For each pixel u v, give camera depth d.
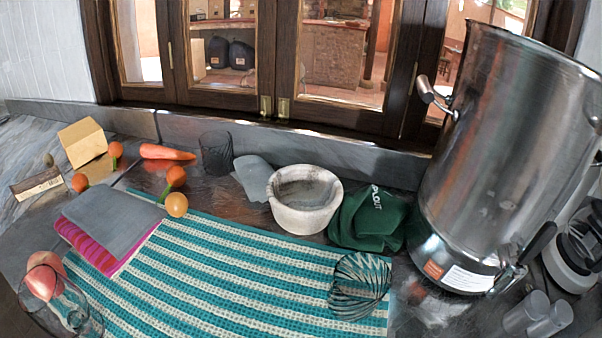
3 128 0.806
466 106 0.285
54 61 0.704
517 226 0.258
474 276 0.329
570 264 0.338
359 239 0.463
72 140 0.570
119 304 0.317
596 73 0.128
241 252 0.440
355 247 0.450
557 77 0.163
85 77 0.709
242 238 0.465
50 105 0.811
